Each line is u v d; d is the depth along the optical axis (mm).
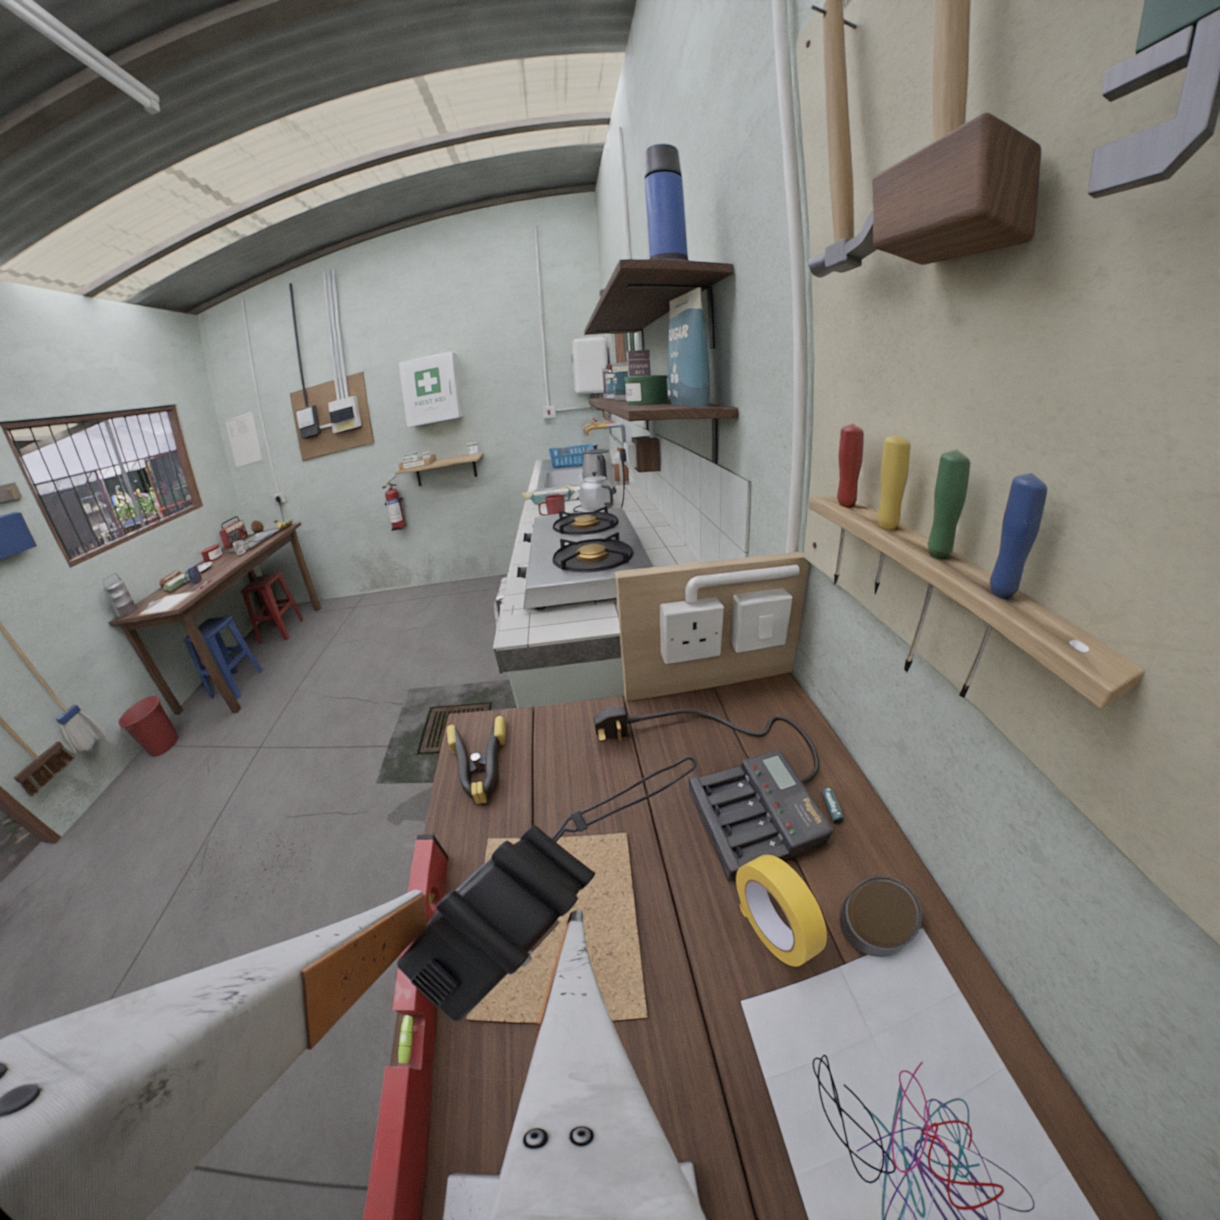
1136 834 144
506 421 2830
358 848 1225
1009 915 242
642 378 911
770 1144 166
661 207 595
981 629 295
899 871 367
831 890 367
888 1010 239
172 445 5264
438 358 2407
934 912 311
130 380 1465
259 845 1149
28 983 487
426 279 2250
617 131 1255
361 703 1979
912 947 285
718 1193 143
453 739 586
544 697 959
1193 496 117
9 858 772
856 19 194
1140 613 153
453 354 2453
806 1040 233
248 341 2098
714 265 653
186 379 1916
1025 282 180
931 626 361
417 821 1367
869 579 460
